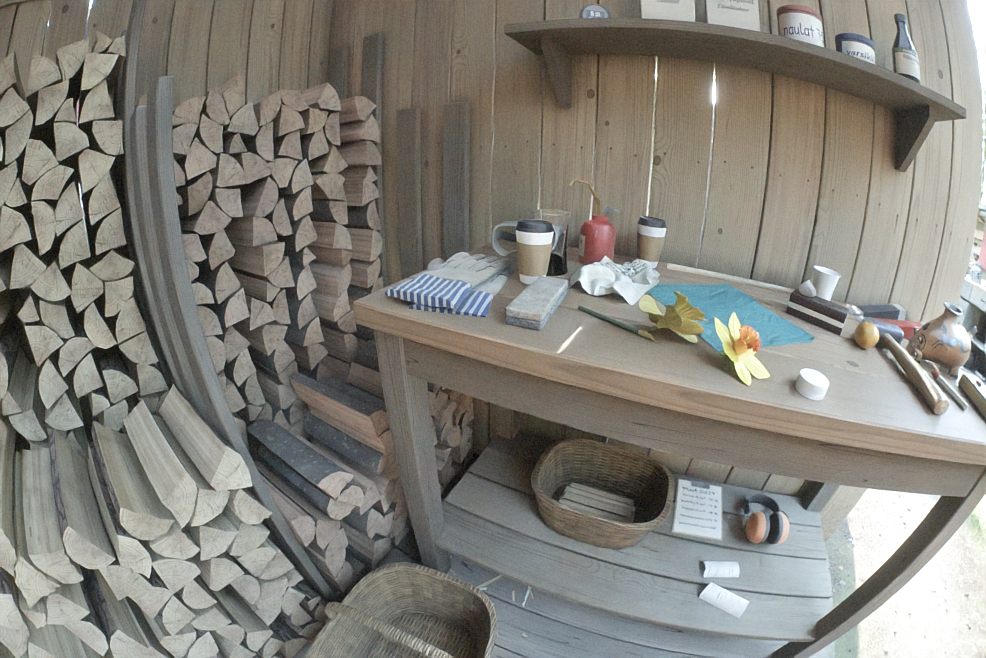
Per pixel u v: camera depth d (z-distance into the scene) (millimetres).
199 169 554
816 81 492
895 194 489
